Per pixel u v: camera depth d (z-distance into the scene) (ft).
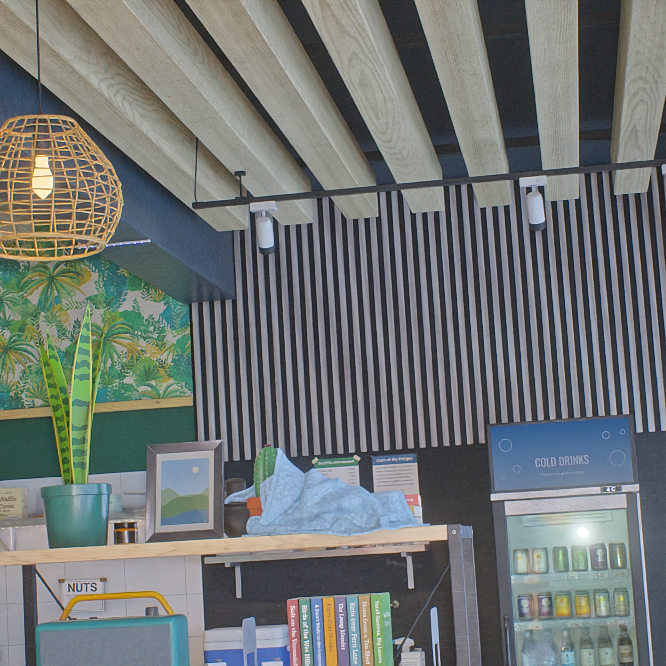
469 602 10.773
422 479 24.003
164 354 24.891
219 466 10.657
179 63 14.710
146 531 10.578
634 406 23.597
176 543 10.095
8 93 15.000
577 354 23.866
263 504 10.359
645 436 23.564
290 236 24.743
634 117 17.506
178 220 21.399
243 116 17.614
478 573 23.691
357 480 24.152
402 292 24.349
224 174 20.852
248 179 19.304
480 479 23.866
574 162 19.432
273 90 15.670
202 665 24.164
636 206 24.013
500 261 24.232
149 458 10.762
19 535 24.884
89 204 17.674
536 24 14.123
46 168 11.375
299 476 10.464
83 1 12.855
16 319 25.353
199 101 15.884
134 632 10.378
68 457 10.767
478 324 24.160
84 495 10.601
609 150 23.336
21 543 24.862
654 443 23.530
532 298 24.022
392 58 15.994
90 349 10.817
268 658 22.785
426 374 24.187
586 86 19.936
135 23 13.462
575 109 17.019
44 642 10.431
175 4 14.736
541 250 24.095
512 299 24.128
